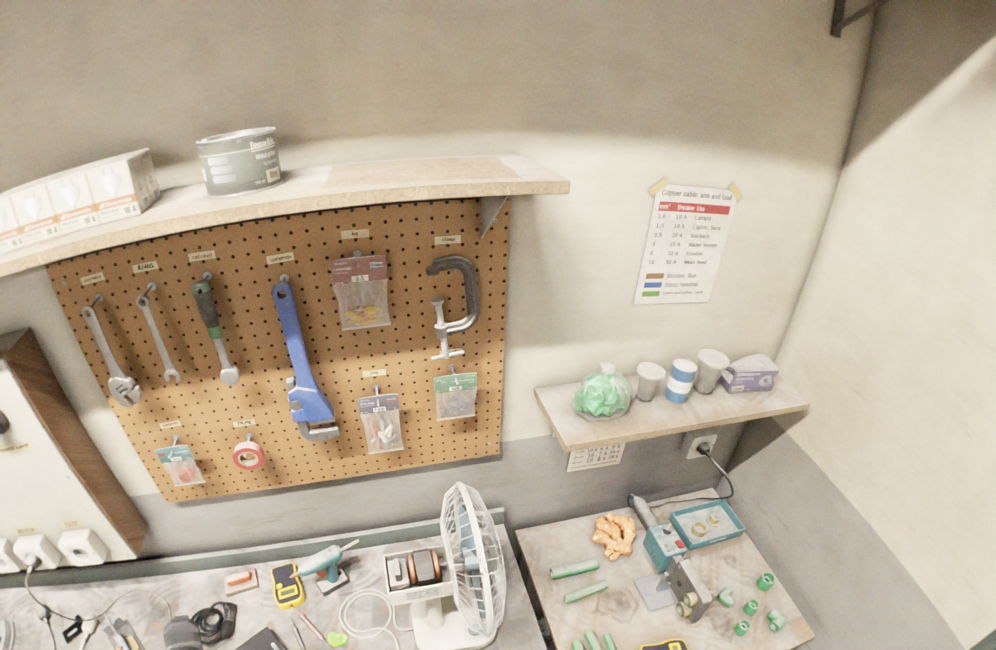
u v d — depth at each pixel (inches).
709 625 44.66
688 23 24.54
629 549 50.96
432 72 24.37
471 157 27.28
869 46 26.21
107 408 32.77
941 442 29.42
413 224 29.53
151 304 28.04
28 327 26.50
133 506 39.28
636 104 27.93
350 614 43.26
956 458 28.15
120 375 28.34
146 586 43.73
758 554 51.15
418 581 34.25
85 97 19.38
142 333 29.09
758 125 30.17
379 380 36.74
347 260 28.42
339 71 23.13
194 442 36.00
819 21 24.78
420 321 34.30
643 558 51.25
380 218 28.74
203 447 36.55
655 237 34.91
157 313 28.56
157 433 34.50
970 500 27.03
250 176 20.72
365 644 41.00
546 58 25.03
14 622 37.84
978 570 26.17
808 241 38.26
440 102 25.66
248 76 21.91
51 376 29.03
